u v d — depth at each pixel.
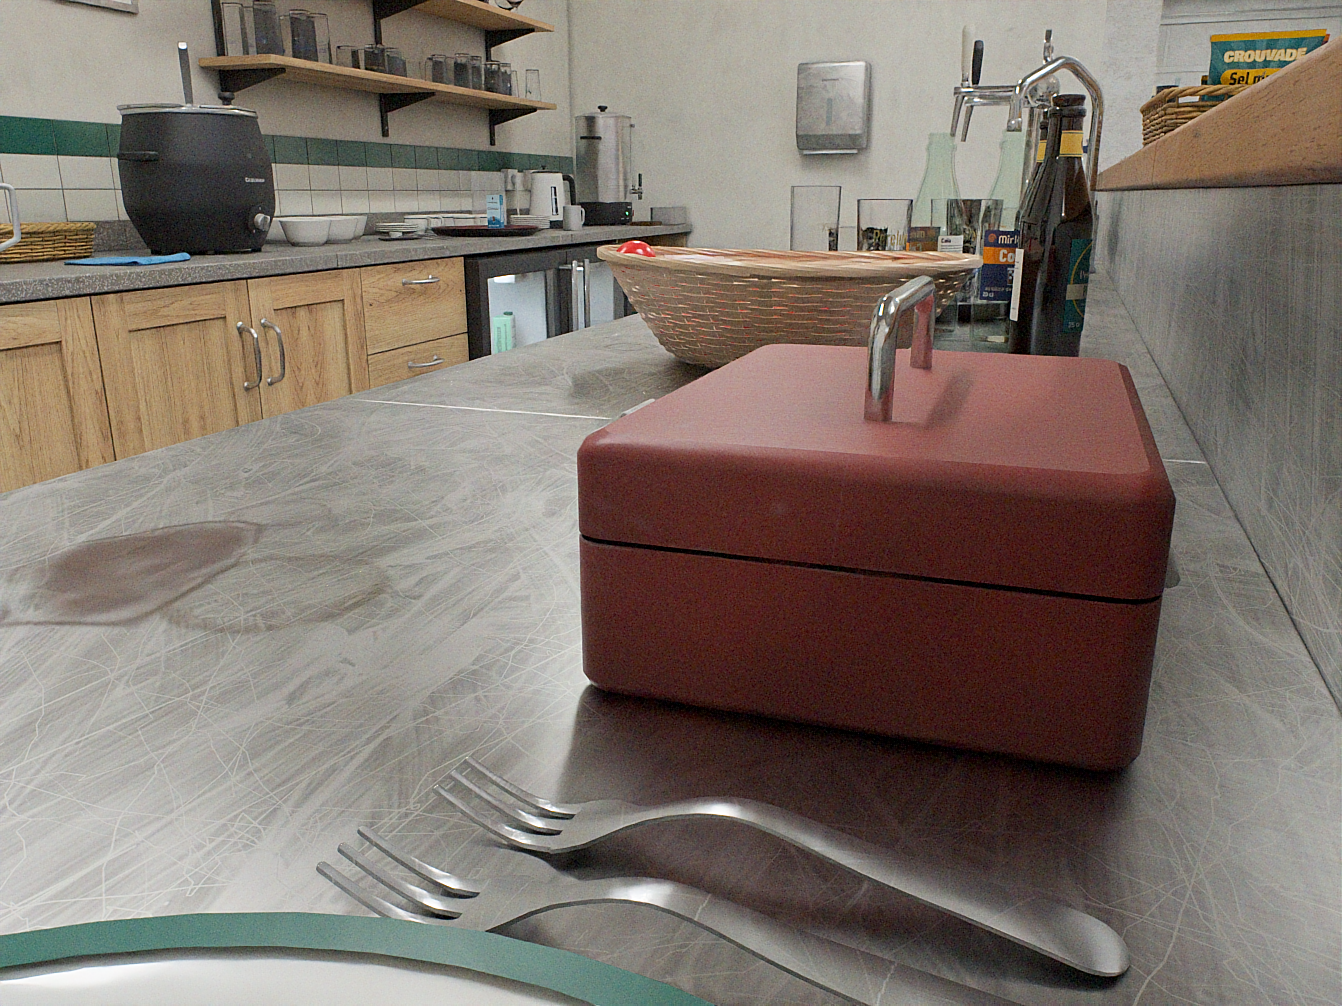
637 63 4.781
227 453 0.578
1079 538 0.242
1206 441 0.576
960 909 0.198
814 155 4.632
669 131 4.816
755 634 0.277
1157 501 0.237
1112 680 0.249
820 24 4.479
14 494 0.500
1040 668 0.254
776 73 4.592
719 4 4.593
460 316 3.074
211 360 2.185
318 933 0.113
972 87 2.694
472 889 0.212
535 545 0.427
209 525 0.453
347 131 3.431
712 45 4.650
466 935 0.112
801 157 4.652
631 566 0.284
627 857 0.227
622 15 4.745
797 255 1.030
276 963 0.110
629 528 0.281
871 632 0.266
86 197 2.531
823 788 0.253
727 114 4.709
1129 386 0.356
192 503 0.485
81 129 2.500
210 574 0.395
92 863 0.225
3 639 0.337
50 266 2.048
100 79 2.544
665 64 4.740
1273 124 0.366
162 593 0.376
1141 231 1.190
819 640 0.271
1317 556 0.332
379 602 0.368
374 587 0.382
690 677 0.287
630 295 0.857
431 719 0.286
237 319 2.233
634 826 0.223
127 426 1.991
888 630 0.264
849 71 4.368
